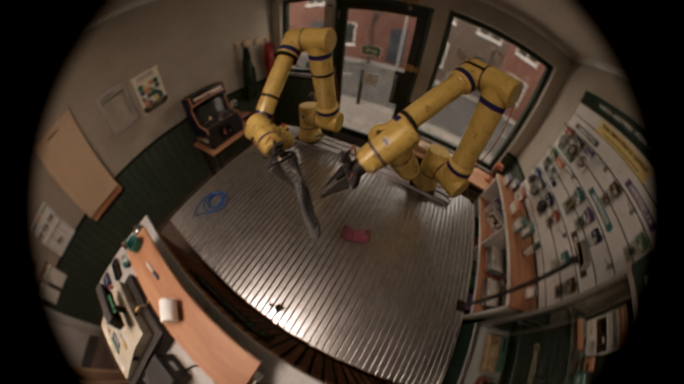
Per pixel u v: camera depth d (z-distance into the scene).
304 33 0.610
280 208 1.037
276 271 0.819
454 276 0.857
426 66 1.442
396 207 1.111
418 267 0.897
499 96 0.448
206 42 1.101
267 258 0.855
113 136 0.714
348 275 0.853
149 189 1.328
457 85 0.536
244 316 0.856
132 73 0.606
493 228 1.427
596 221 0.352
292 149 1.375
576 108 0.516
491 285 1.042
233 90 1.839
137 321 0.328
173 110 1.246
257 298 0.729
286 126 1.492
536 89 0.933
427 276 0.868
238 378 0.342
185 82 1.196
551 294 0.557
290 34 0.628
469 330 0.847
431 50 1.281
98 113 0.466
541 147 1.057
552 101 0.831
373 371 0.576
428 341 0.654
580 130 0.500
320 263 0.867
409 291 0.807
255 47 1.693
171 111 1.229
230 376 0.339
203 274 1.081
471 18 0.836
